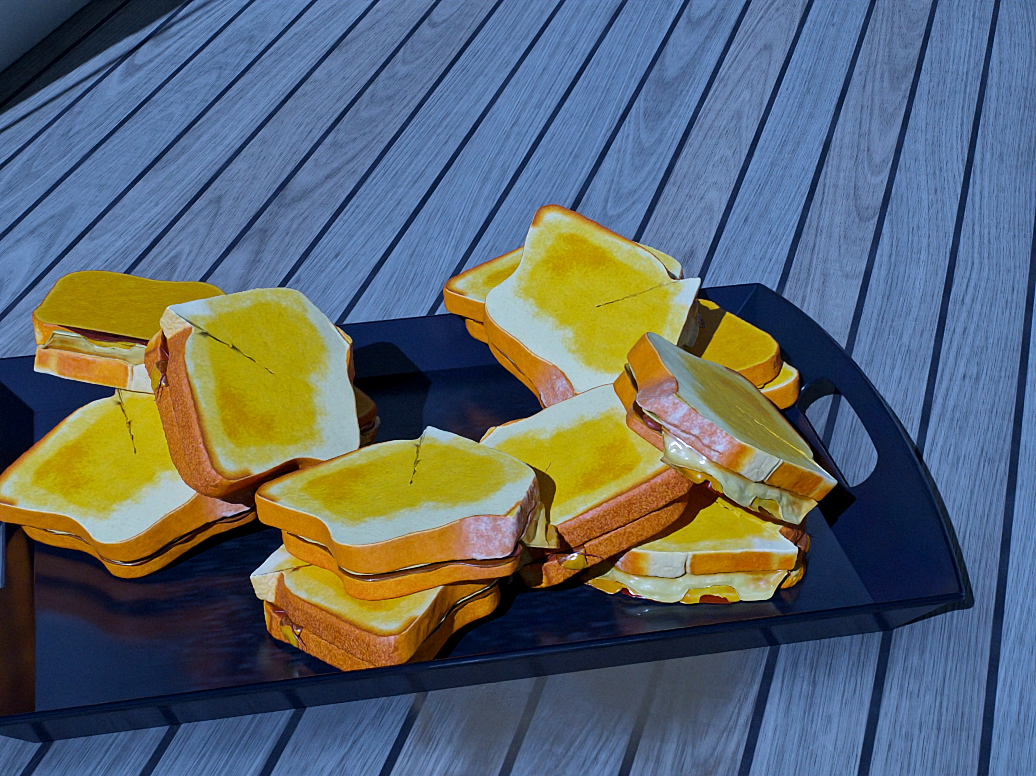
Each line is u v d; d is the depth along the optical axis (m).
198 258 1.342
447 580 0.955
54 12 1.685
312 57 1.643
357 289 1.304
